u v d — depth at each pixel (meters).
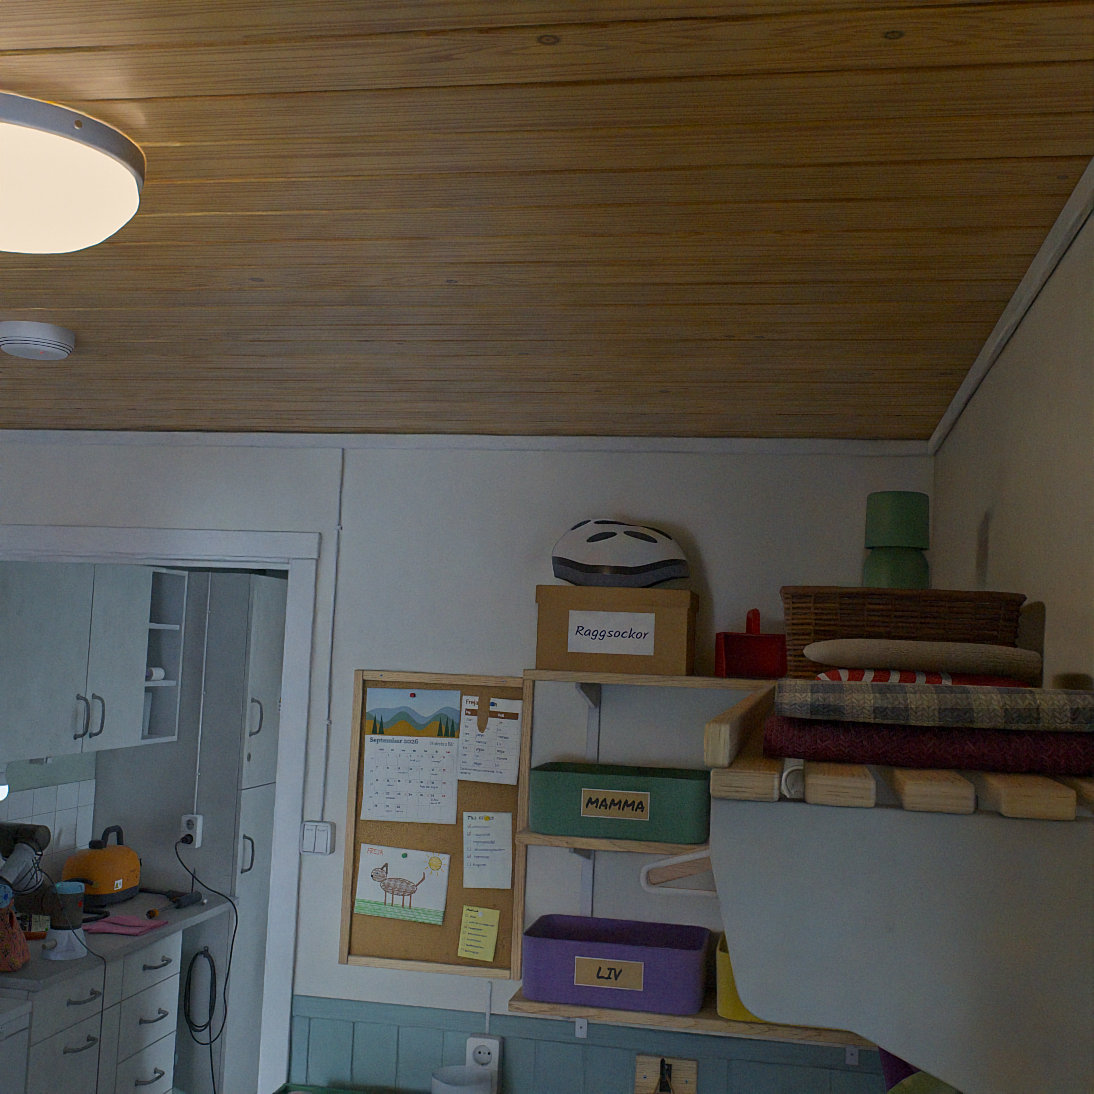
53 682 4.163
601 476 2.732
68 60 1.051
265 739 5.191
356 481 2.831
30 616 4.030
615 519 2.719
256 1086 5.199
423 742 2.739
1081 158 1.162
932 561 2.592
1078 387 1.240
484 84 1.069
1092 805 0.695
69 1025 3.840
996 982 0.678
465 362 2.095
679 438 2.695
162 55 1.034
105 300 1.804
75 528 2.929
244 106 1.127
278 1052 2.740
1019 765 0.753
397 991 2.717
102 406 2.649
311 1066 2.737
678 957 2.376
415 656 2.773
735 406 2.362
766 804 0.707
